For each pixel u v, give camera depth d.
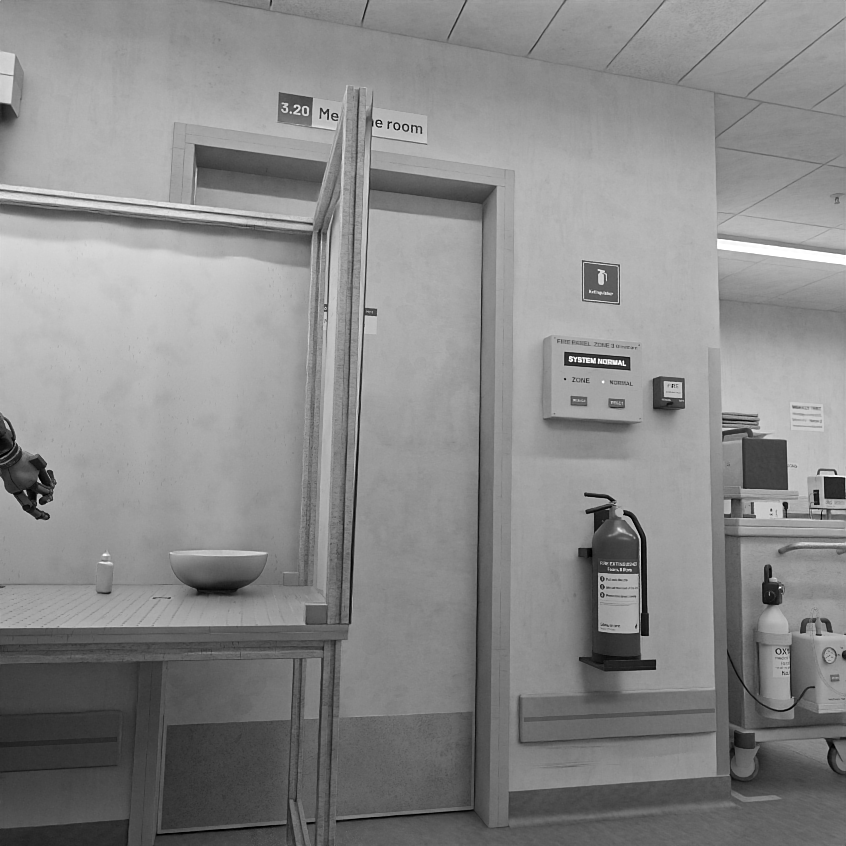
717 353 2.811
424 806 2.485
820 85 2.867
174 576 2.069
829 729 2.902
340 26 2.573
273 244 2.231
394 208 2.680
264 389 2.179
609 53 2.700
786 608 2.944
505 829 2.391
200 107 2.423
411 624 2.539
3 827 2.075
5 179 2.253
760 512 5.139
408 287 2.662
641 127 2.834
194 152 2.406
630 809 2.531
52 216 2.099
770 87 2.888
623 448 2.673
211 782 2.330
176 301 2.146
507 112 2.698
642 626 2.440
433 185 2.652
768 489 2.977
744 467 2.964
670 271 2.799
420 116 2.607
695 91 2.912
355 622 2.493
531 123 2.718
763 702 2.779
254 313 2.192
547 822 2.442
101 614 1.457
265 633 1.367
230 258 2.193
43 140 2.292
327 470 2.010
